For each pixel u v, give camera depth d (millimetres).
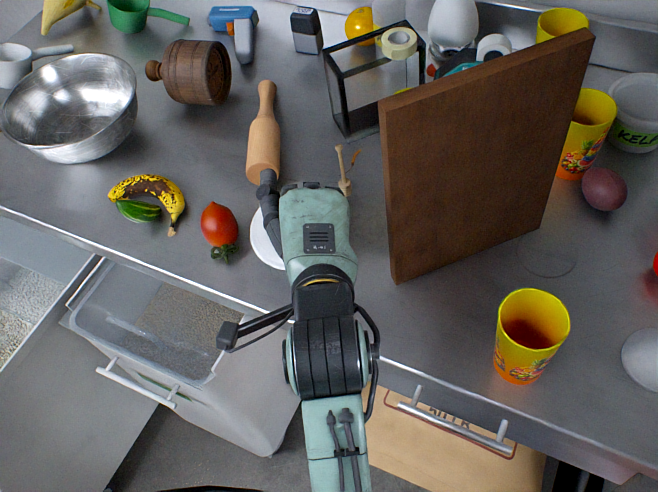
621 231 865
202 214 887
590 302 807
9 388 1090
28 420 1163
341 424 505
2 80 1151
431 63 1097
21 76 1161
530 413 731
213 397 1093
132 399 1482
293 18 1105
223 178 1003
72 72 1098
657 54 998
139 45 1238
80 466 1371
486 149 678
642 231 861
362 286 857
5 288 1394
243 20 1190
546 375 756
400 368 786
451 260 855
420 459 1210
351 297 568
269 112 1029
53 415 1227
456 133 635
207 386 1046
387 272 866
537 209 834
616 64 1045
